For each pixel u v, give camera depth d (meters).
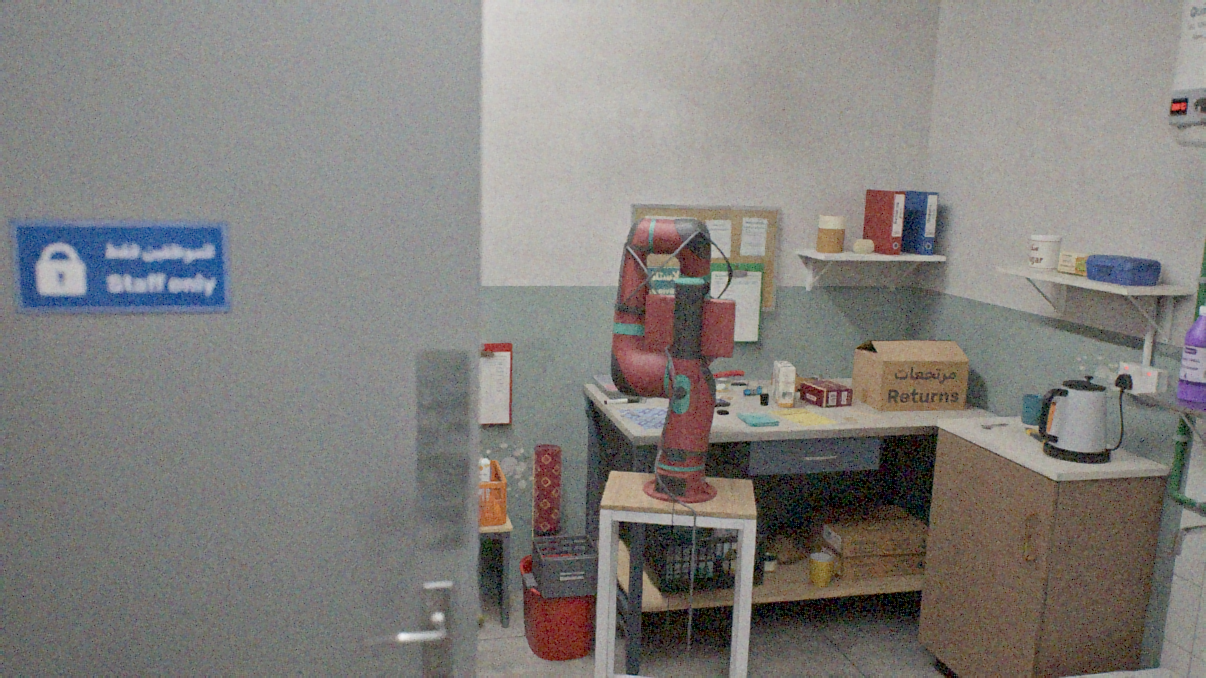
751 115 3.806
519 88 3.582
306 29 1.283
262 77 1.280
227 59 1.265
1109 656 2.907
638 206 3.747
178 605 1.378
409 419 1.416
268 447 1.370
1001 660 2.985
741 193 3.856
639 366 2.787
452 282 1.396
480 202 1.385
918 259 3.795
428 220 1.371
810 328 4.033
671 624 3.707
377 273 1.366
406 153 1.346
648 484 2.805
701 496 2.716
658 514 2.650
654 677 3.317
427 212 1.368
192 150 1.274
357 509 1.420
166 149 1.265
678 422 2.693
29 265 1.247
